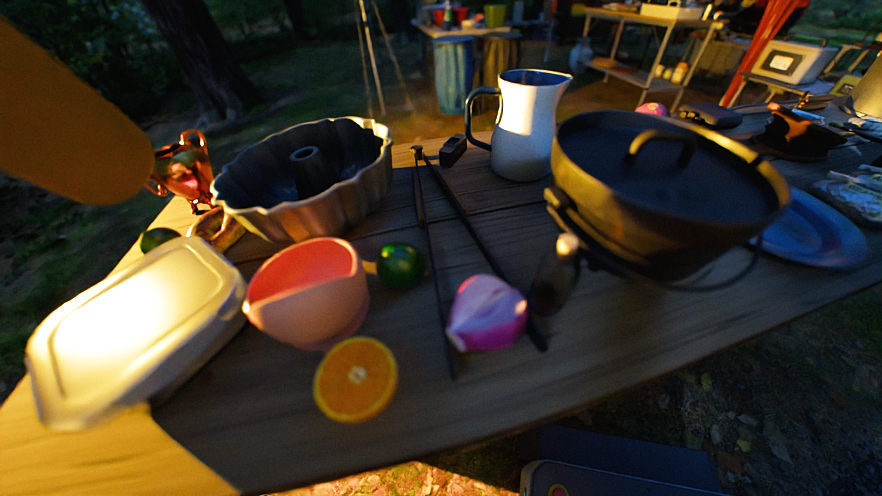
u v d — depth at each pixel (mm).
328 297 221
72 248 1570
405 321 284
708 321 259
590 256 271
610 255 249
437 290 284
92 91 197
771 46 1410
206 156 403
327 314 223
